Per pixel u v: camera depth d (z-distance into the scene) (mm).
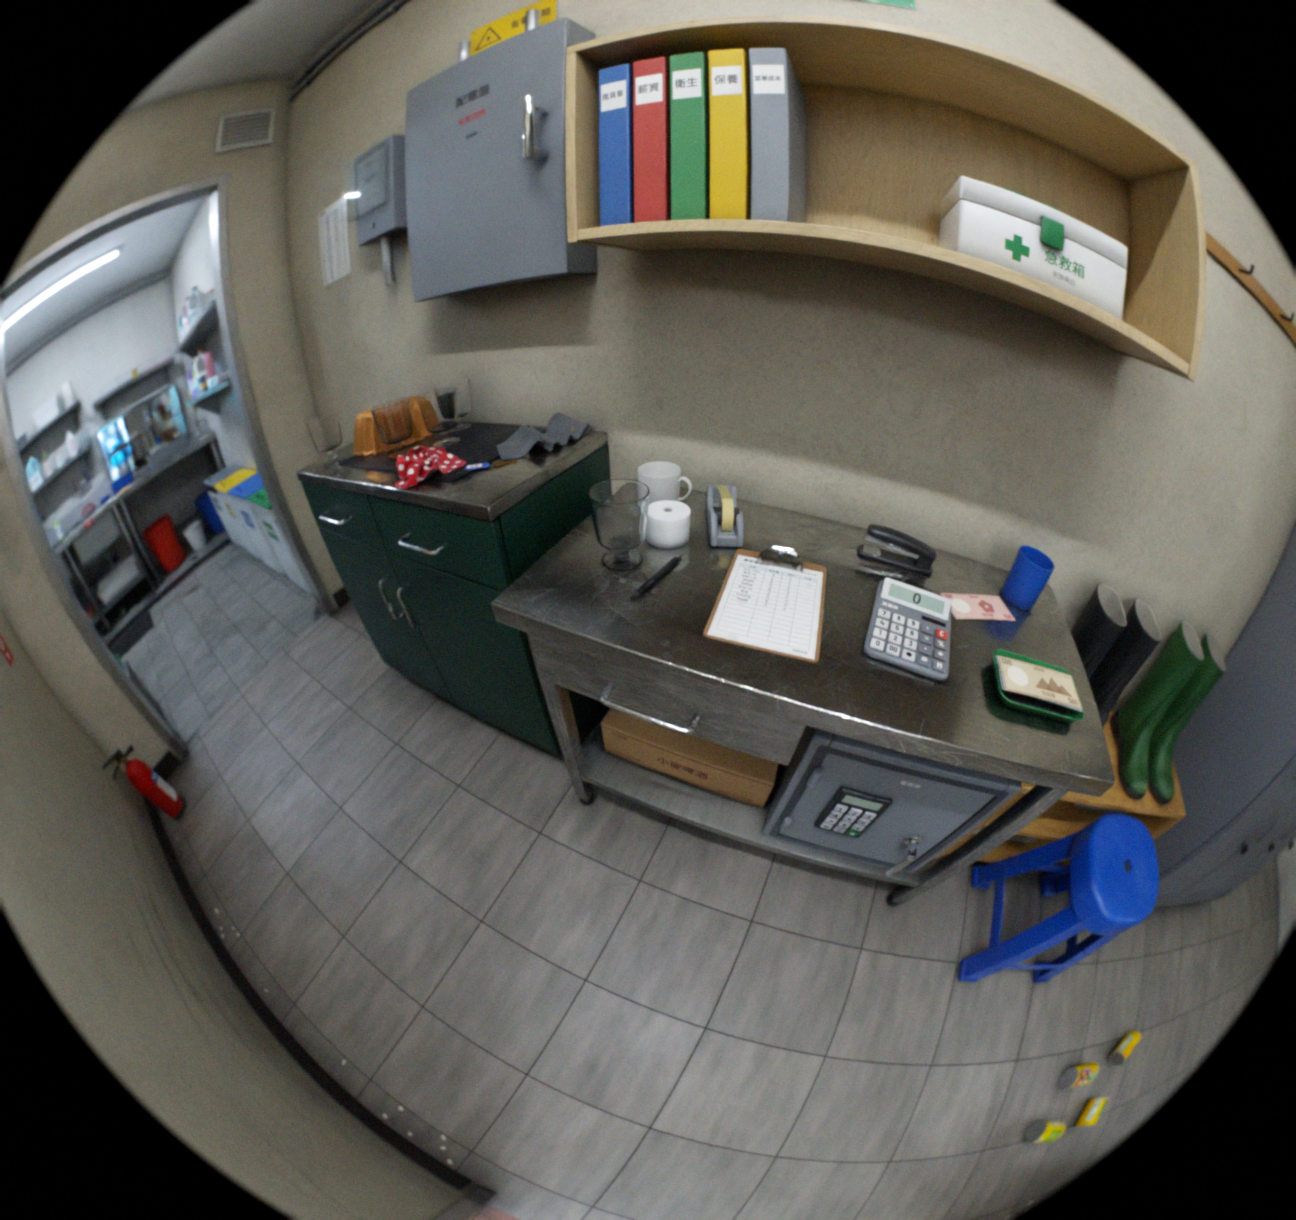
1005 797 512
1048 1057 320
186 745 1080
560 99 413
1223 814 283
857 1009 646
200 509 2355
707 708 599
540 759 1248
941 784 559
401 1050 527
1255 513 267
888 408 677
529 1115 452
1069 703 428
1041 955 597
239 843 854
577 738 933
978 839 588
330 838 959
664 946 828
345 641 1623
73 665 534
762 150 346
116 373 1282
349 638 1638
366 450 922
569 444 888
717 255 630
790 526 830
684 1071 570
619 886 952
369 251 848
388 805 1080
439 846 1002
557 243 618
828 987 707
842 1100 452
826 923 842
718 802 945
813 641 579
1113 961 451
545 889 937
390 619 1139
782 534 806
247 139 418
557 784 1184
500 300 841
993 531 702
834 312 616
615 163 416
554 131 464
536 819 1094
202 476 2534
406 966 717
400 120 539
